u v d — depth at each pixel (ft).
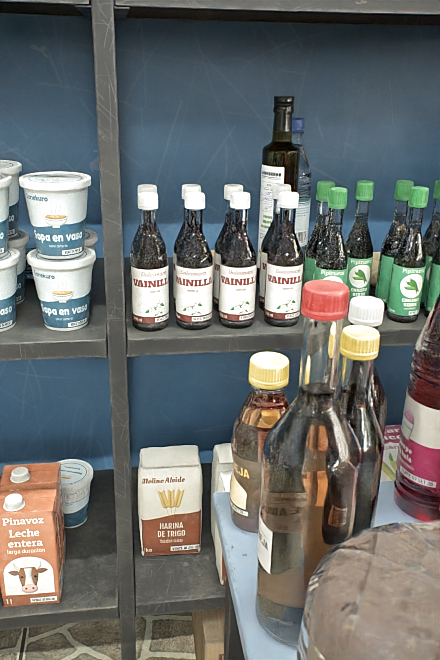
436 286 3.263
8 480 3.651
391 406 5.019
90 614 3.634
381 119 4.187
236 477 2.178
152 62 3.879
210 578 3.842
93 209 4.152
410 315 3.271
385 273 3.380
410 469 2.247
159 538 3.944
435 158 4.331
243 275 3.071
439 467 2.187
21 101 3.863
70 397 4.623
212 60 3.919
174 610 3.706
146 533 3.919
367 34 3.984
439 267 3.226
